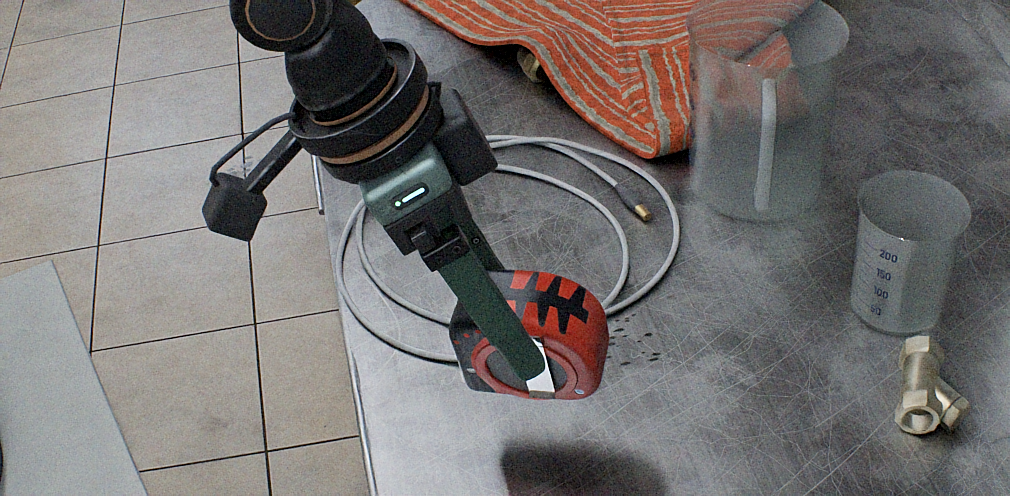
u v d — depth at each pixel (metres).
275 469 1.876
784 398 0.758
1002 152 0.945
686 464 0.722
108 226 2.371
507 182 0.944
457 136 0.595
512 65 1.074
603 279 0.853
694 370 0.782
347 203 0.934
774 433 0.736
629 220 0.902
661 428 0.745
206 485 1.853
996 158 0.939
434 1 1.163
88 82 2.805
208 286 2.217
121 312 2.172
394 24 1.142
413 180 0.573
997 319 0.799
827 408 0.749
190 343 2.102
